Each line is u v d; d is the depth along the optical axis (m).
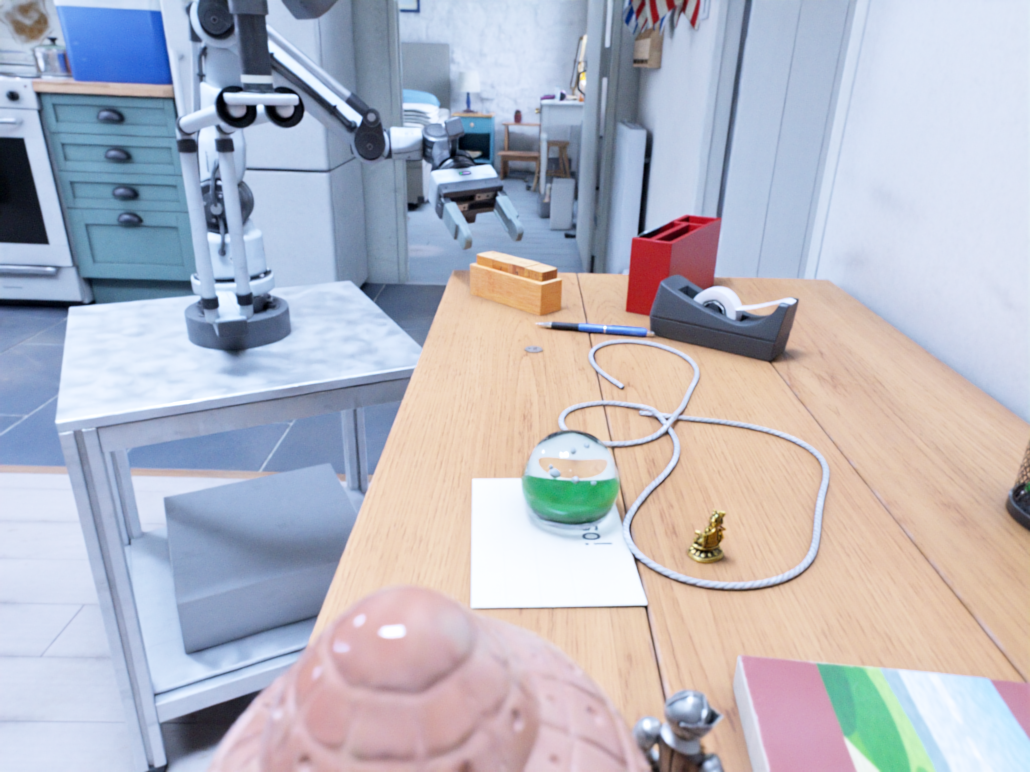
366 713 0.135
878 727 0.346
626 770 0.161
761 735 0.340
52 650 1.426
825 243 1.218
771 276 2.227
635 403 0.719
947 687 0.370
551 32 6.960
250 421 1.038
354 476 1.666
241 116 0.721
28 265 3.163
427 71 7.050
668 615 0.444
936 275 0.890
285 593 1.253
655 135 2.905
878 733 0.343
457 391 0.735
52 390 2.496
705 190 2.176
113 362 1.106
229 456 2.113
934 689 0.369
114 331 1.227
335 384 1.072
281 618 1.267
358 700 0.136
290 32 2.752
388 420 2.343
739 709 0.377
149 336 1.210
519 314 0.964
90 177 3.024
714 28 2.019
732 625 0.437
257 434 2.238
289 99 0.708
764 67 2.006
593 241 3.811
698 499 0.562
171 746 1.234
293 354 1.152
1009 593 0.472
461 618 0.149
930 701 0.362
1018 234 0.749
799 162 2.099
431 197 1.094
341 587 0.460
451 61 7.074
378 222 3.665
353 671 0.139
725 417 0.695
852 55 1.146
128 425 0.969
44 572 1.634
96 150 2.990
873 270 1.049
